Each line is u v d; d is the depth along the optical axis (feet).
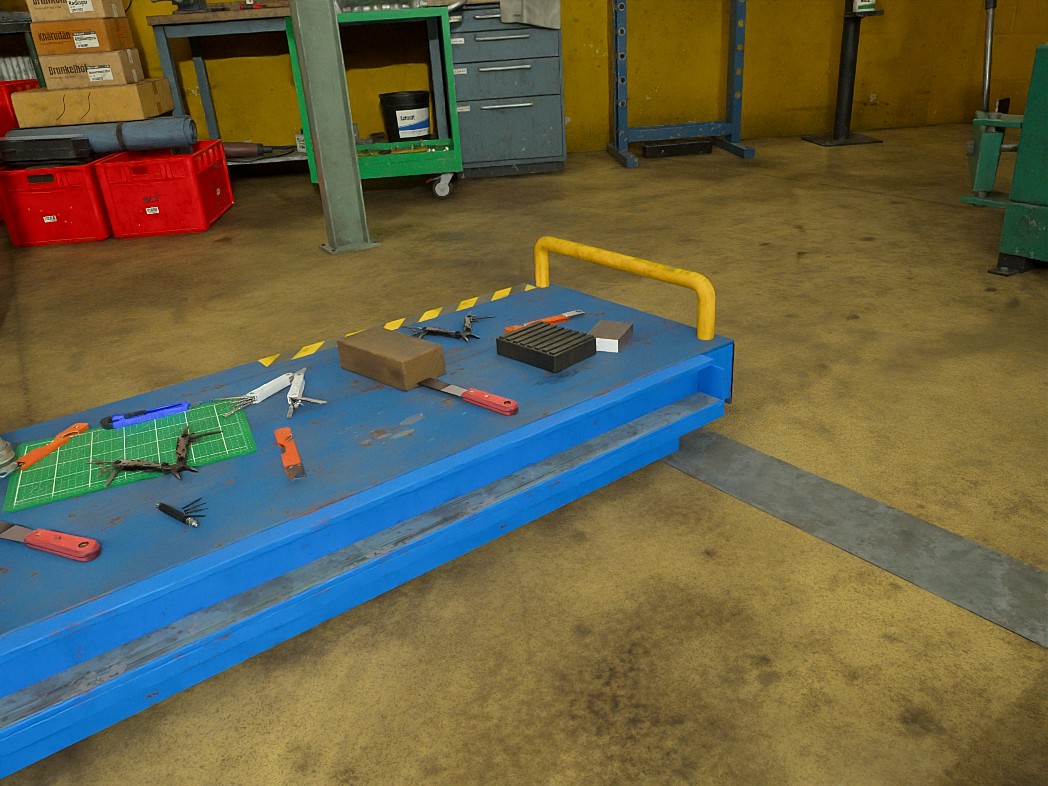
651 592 3.952
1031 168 7.565
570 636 3.708
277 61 15.351
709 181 12.956
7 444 4.344
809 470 4.879
